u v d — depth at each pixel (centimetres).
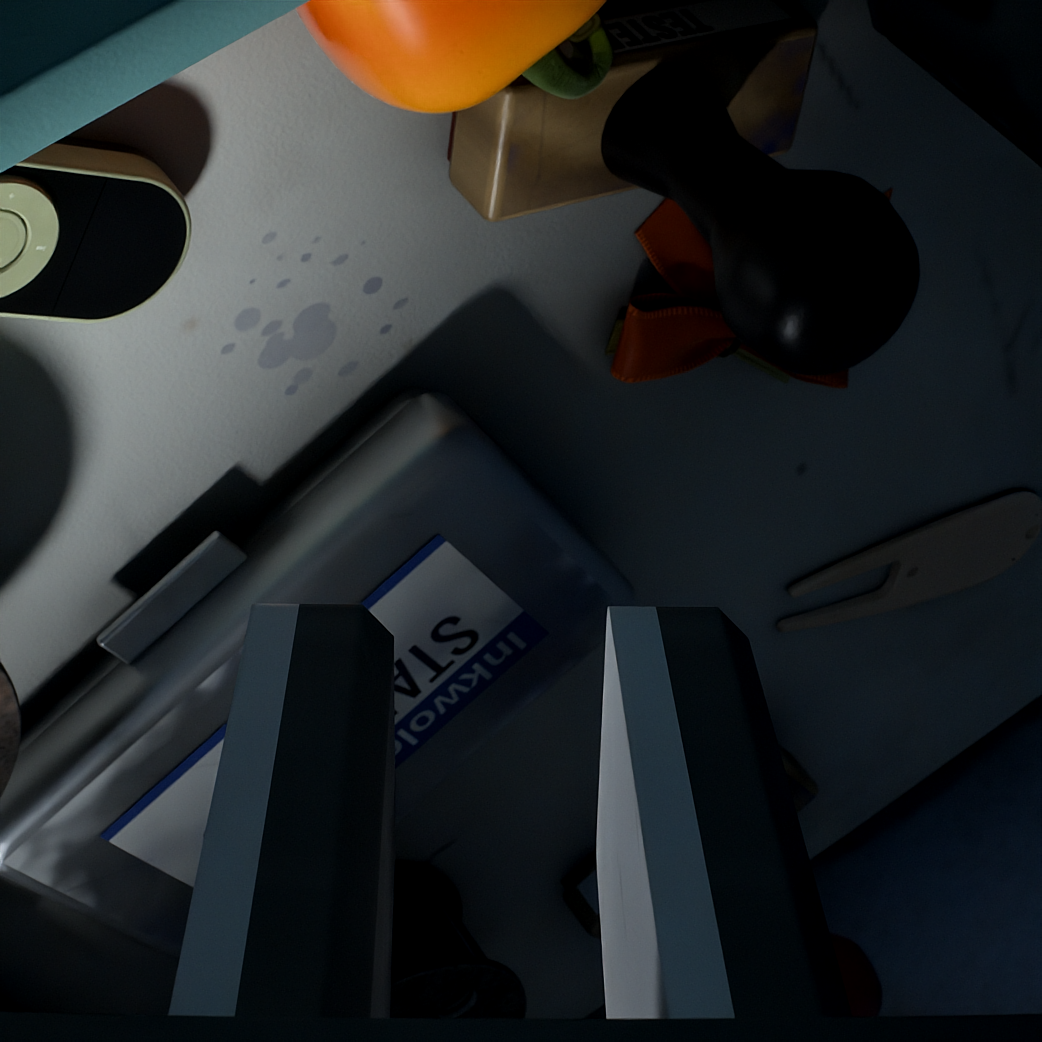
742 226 33.1
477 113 35.2
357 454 39.1
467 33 29.8
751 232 32.9
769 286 32.7
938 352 47.6
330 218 36.4
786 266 32.5
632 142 35.6
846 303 32.7
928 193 44.0
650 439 44.4
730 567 48.7
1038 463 52.6
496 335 40.2
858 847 63.2
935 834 62.8
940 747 59.2
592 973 57.2
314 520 38.9
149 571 39.5
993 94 36.6
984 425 50.4
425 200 37.3
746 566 49.0
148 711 39.0
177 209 33.4
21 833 39.2
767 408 45.8
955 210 44.8
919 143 42.9
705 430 45.2
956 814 63.0
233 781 12.5
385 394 39.7
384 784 12.9
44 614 38.8
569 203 36.6
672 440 44.8
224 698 39.7
